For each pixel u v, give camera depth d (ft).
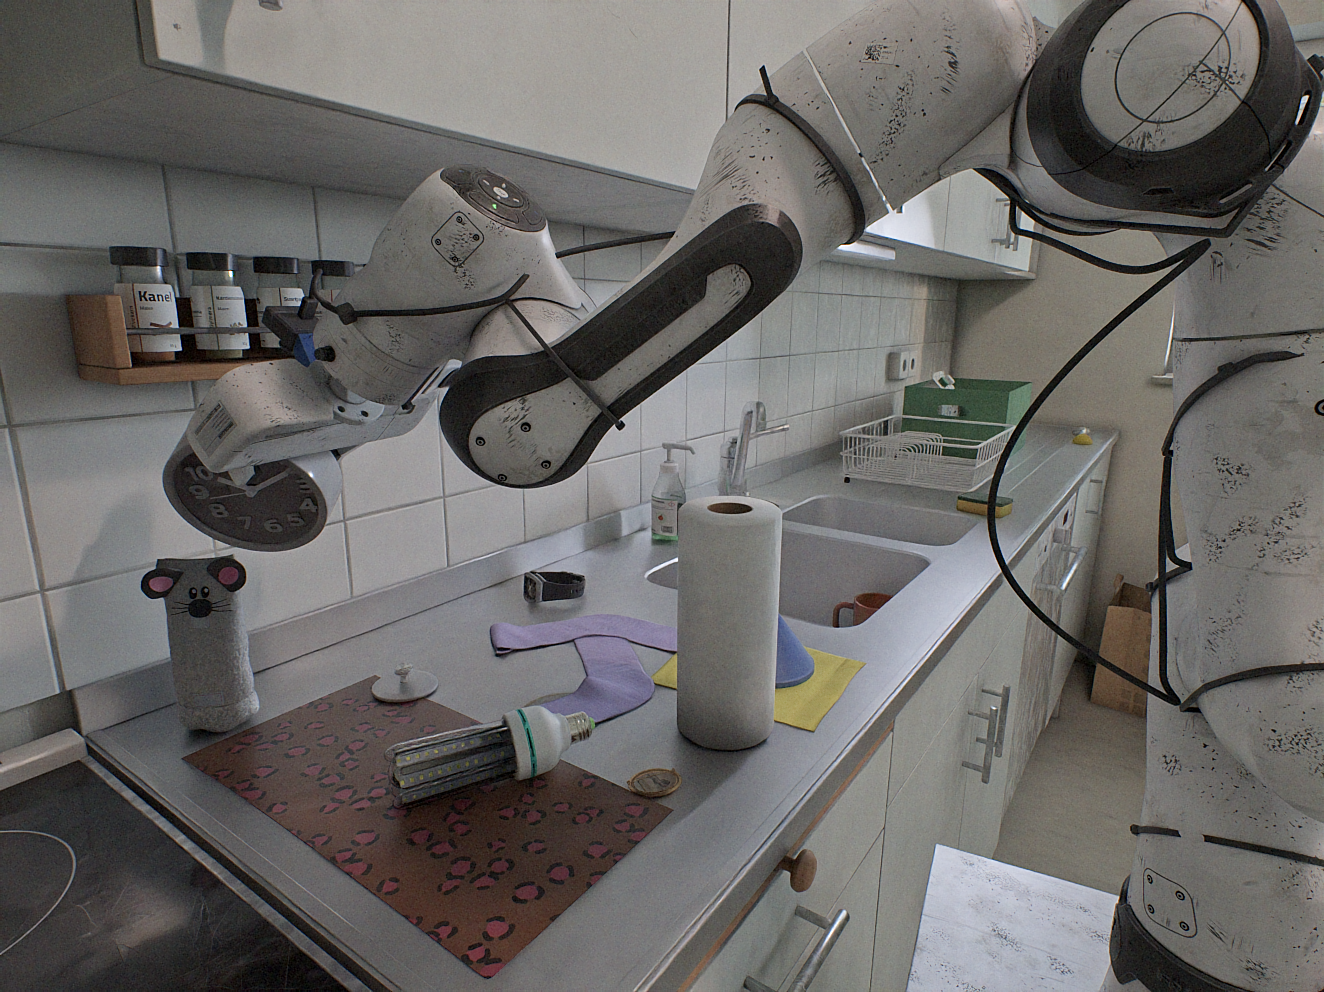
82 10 1.473
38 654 2.276
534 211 1.666
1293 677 1.197
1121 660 8.449
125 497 2.403
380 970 1.551
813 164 1.423
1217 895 1.493
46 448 2.219
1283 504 1.290
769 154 1.426
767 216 1.409
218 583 2.341
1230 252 1.290
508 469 1.606
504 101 1.995
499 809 2.064
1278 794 1.241
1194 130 1.100
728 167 1.456
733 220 1.407
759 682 2.315
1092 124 1.145
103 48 1.453
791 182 1.427
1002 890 2.372
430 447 3.337
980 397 6.826
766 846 1.937
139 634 2.493
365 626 3.177
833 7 3.422
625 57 2.350
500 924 1.678
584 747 2.366
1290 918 1.440
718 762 2.295
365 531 3.131
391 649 3.032
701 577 2.230
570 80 2.176
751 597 2.226
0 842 1.922
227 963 1.575
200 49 1.407
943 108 1.369
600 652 3.007
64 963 1.571
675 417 4.867
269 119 1.766
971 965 2.097
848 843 2.663
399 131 1.872
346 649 3.028
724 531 2.167
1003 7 1.314
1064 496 5.729
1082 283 8.911
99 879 1.801
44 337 2.178
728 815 2.054
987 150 1.431
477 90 1.921
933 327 9.068
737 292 1.465
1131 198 1.208
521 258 1.656
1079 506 7.102
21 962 1.572
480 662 2.929
